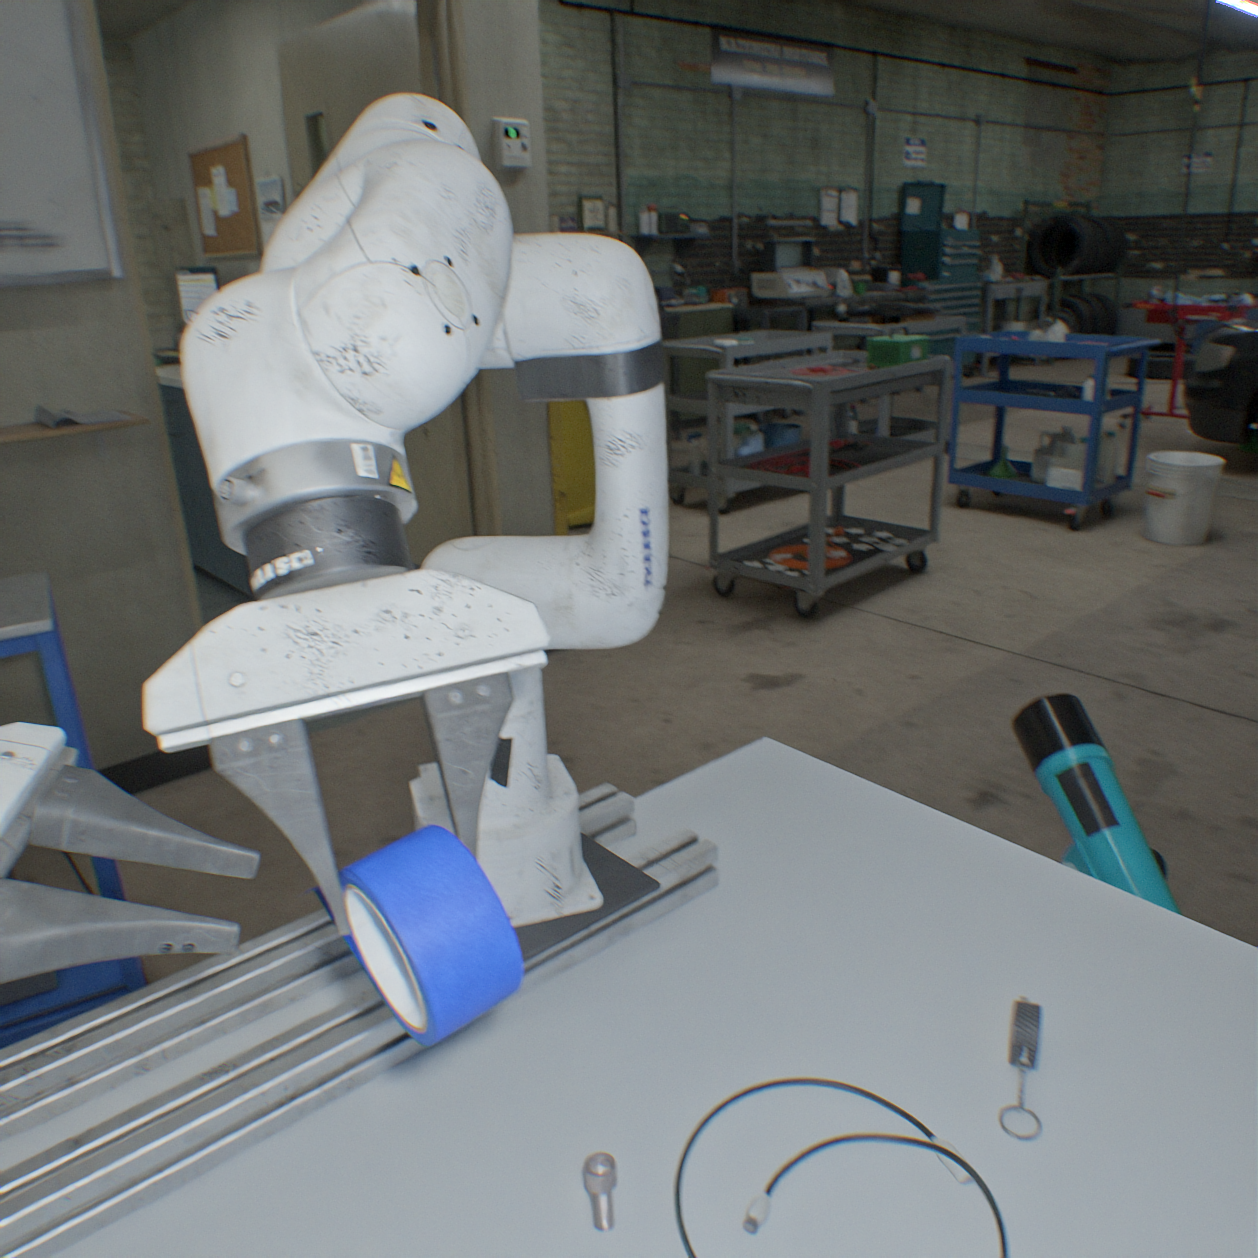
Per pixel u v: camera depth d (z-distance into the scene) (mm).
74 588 2449
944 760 2689
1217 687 3049
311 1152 618
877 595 3961
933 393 9115
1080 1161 591
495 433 3155
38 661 2432
